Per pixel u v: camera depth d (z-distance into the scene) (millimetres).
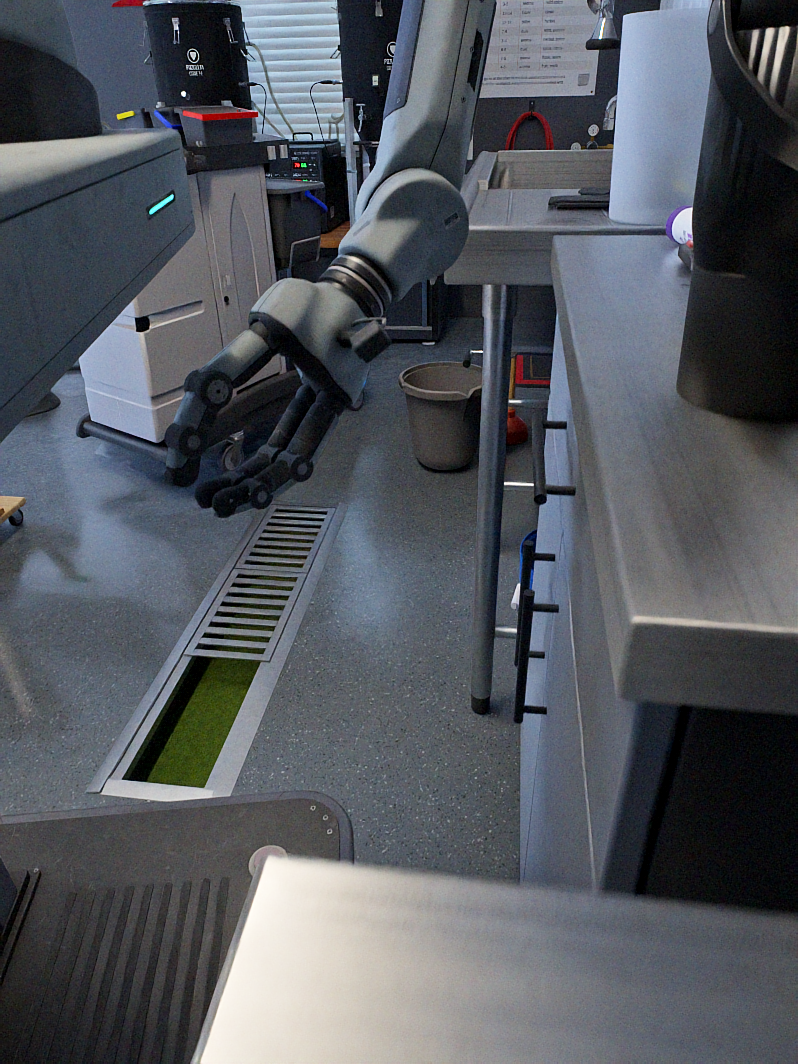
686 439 368
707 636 244
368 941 146
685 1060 127
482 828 1201
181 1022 722
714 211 353
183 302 2025
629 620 248
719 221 351
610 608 287
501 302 992
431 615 1686
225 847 889
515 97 3348
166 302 1979
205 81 3030
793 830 305
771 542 285
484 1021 133
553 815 591
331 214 3369
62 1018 729
